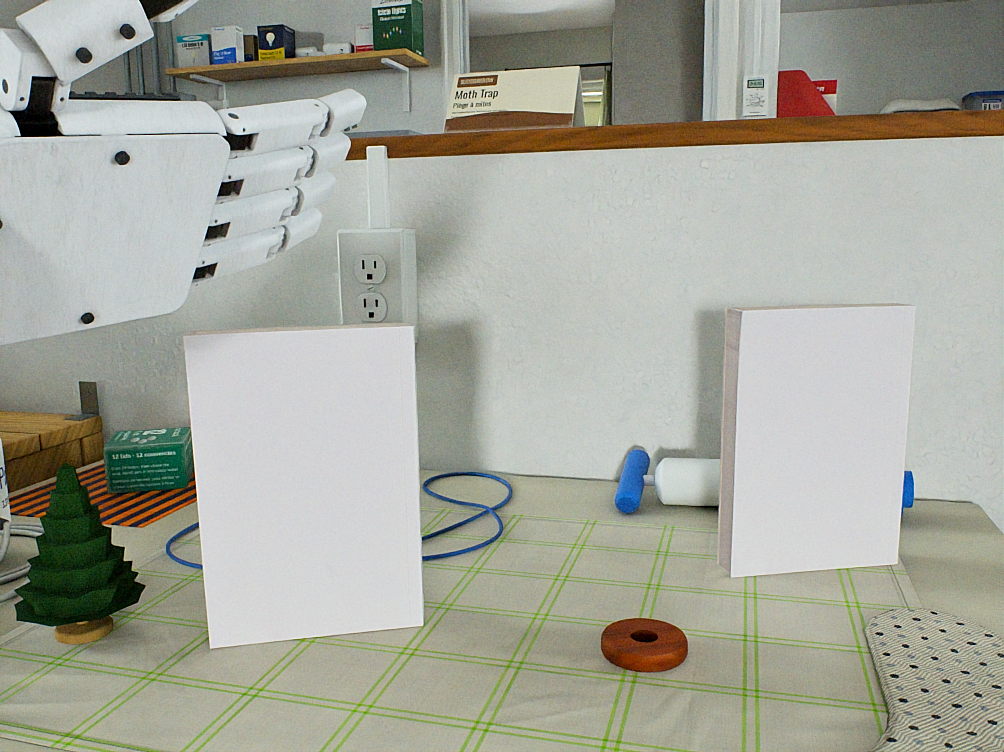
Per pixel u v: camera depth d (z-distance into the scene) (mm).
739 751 403
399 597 533
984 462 765
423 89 3022
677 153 791
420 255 876
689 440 834
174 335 973
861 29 5300
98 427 1001
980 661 476
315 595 521
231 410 492
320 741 417
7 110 243
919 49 5232
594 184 816
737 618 543
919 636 506
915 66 5254
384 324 518
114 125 264
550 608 563
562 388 860
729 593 581
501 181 840
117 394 1009
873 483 609
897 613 537
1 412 1033
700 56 4230
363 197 882
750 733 418
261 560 510
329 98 352
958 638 504
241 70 3005
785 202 773
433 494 808
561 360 855
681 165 792
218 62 2998
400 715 439
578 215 825
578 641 516
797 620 538
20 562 656
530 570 627
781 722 426
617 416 849
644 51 4298
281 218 365
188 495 819
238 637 515
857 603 561
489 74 872
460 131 853
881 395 598
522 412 876
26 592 509
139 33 247
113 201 274
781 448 594
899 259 755
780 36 5433
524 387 870
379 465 516
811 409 592
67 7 234
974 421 761
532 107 843
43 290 280
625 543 678
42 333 292
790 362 584
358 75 3078
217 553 504
